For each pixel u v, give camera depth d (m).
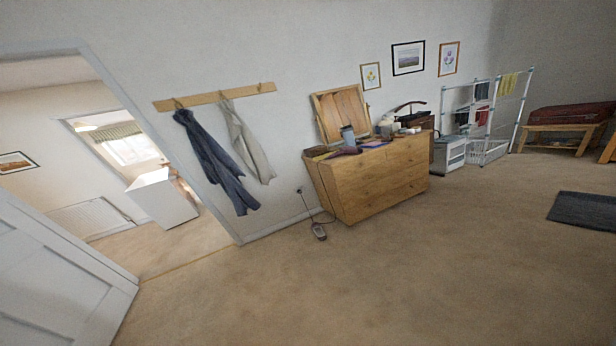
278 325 0.955
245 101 1.275
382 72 1.626
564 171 1.644
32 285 0.907
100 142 4.690
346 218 1.466
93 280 1.179
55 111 1.978
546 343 0.684
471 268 1.010
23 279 0.890
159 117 1.119
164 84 1.073
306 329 0.908
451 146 1.926
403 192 1.633
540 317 0.756
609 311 0.727
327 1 1.254
